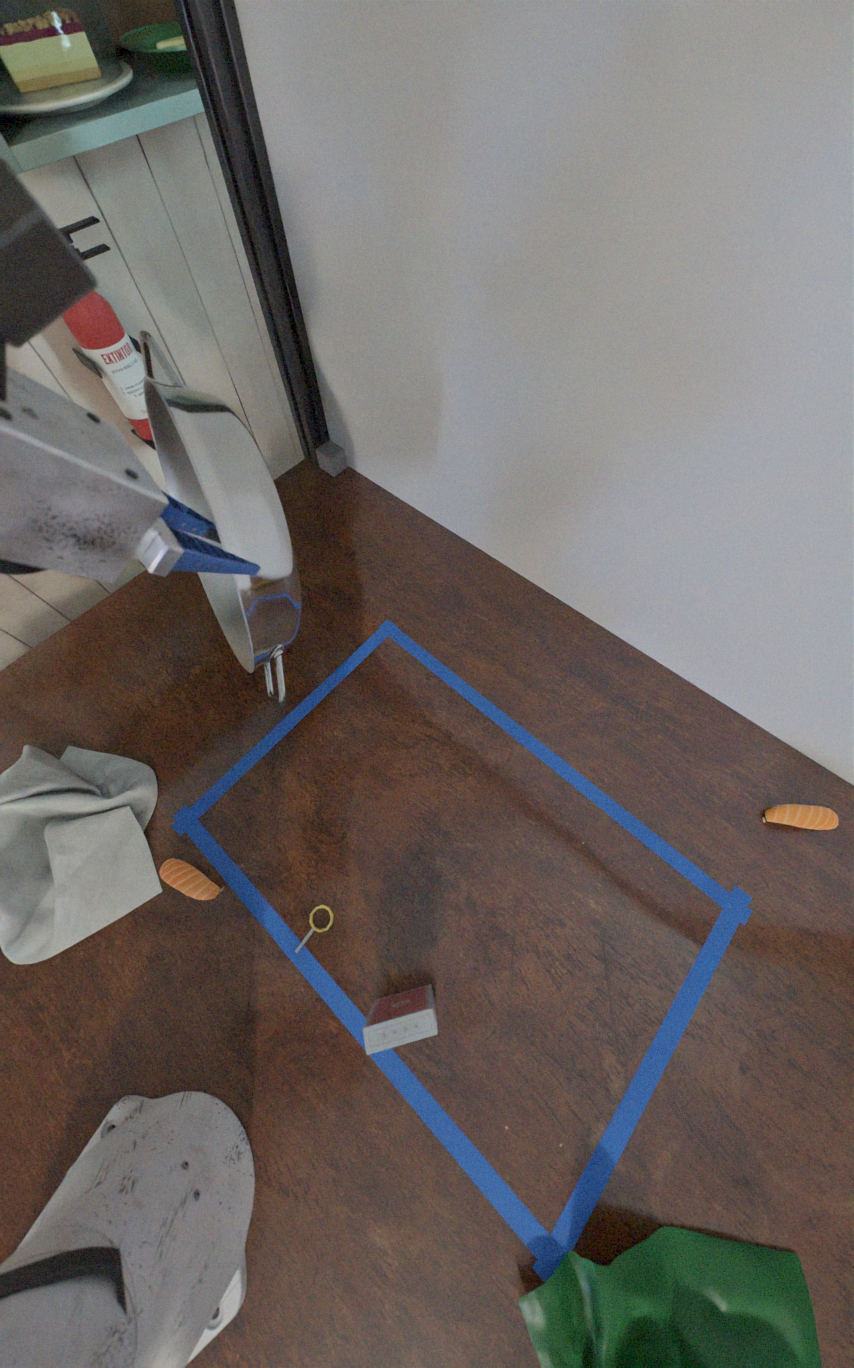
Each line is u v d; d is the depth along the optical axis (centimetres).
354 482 74.6
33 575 93.1
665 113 25.8
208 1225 31.9
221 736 55.1
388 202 40.3
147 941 45.4
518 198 33.4
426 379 51.5
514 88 29.4
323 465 75.0
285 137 42.7
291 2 34.7
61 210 65.5
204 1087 40.1
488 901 46.1
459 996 42.5
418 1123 38.6
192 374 92.3
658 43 24.2
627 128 27.2
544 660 58.5
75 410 22.0
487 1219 35.9
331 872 47.8
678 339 32.7
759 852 47.4
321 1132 38.5
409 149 36.2
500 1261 34.8
